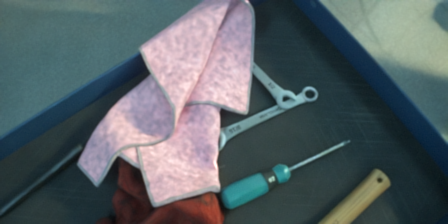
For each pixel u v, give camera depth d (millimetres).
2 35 1631
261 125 623
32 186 571
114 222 566
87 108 634
